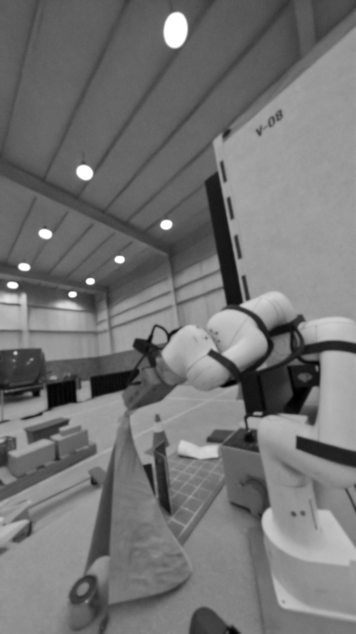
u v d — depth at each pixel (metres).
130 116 7.125
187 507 0.584
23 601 0.398
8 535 0.947
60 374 19.224
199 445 0.977
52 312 19.880
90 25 5.127
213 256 13.137
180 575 0.390
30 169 8.482
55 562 0.471
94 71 5.900
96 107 6.754
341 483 0.277
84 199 10.336
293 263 1.763
